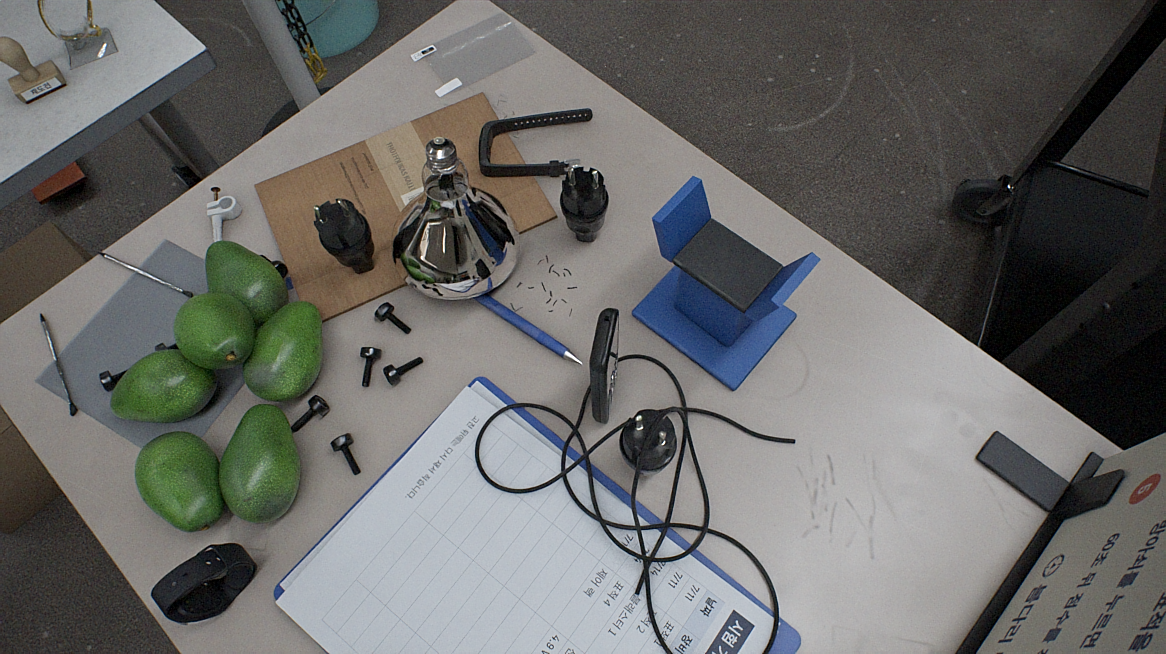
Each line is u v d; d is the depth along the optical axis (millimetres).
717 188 711
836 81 1699
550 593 552
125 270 689
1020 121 1637
